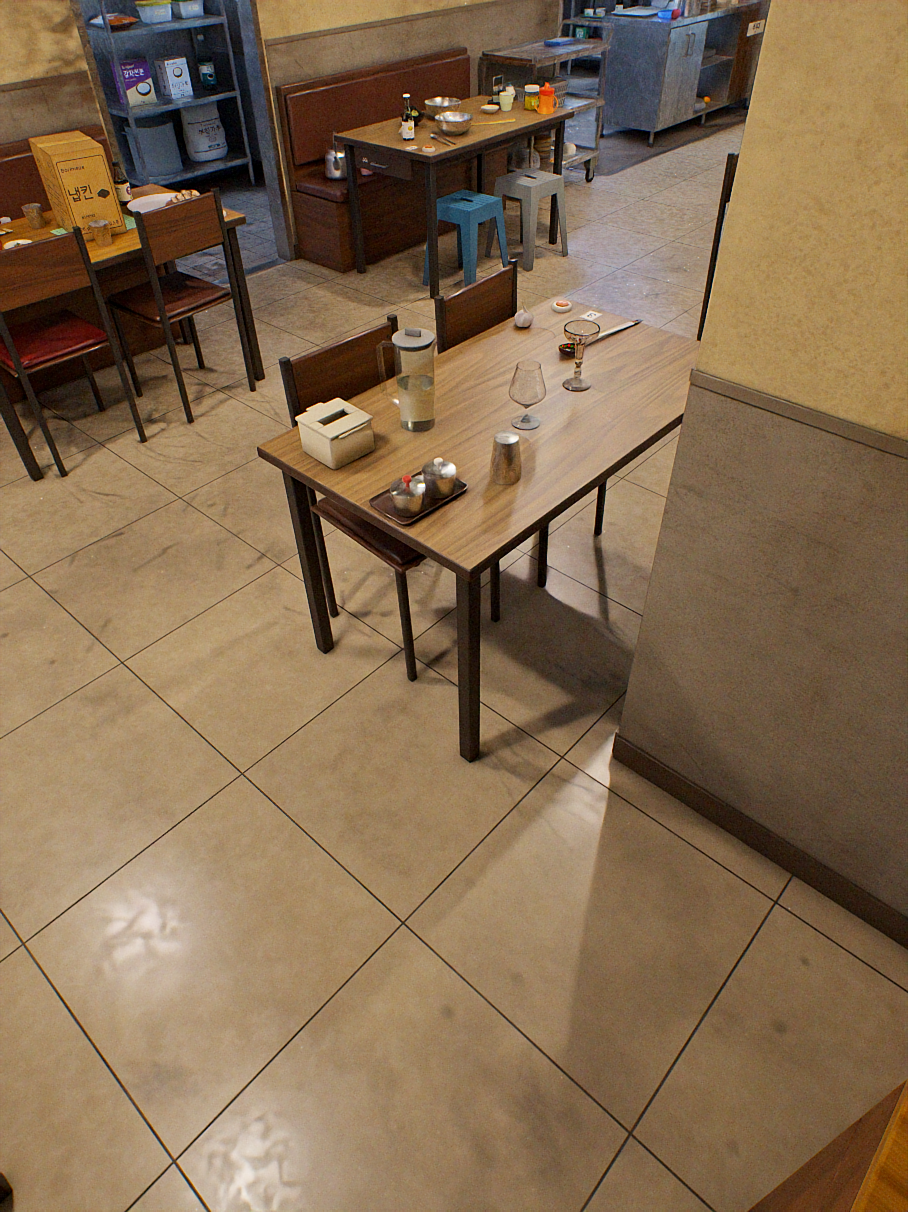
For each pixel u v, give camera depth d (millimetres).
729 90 6976
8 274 2608
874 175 1012
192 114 5533
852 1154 830
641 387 2074
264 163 4470
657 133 6850
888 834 1576
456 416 1985
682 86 6395
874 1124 815
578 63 9147
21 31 3283
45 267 2677
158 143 5347
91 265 2777
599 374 2132
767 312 1198
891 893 1656
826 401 1208
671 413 1974
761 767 1725
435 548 1601
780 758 1671
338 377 2064
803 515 1333
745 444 1338
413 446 1886
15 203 3468
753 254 1168
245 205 5605
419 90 4802
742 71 6994
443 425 1954
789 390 1239
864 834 1620
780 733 1633
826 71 989
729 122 7084
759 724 1661
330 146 4414
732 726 1720
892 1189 704
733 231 1170
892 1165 717
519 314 2332
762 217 1132
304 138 4372
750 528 1420
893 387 1131
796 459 1289
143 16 5037
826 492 1283
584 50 5102
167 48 5470
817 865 1754
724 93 6993
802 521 1341
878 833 1593
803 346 1188
